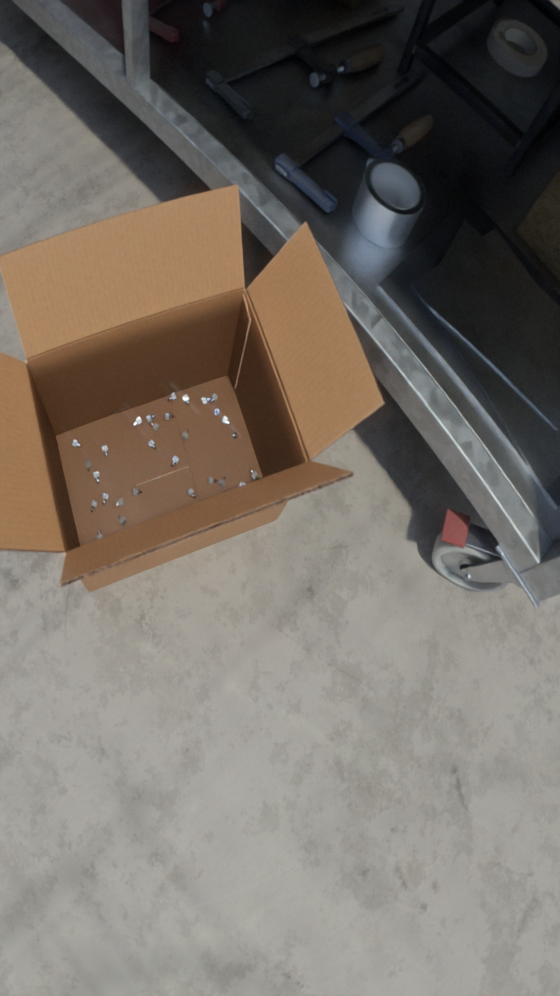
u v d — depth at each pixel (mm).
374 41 843
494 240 728
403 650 844
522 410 662
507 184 771
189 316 742
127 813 785
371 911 755
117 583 861
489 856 771
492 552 718
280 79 805
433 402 670
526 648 847
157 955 739
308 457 672
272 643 844
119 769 799
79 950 738
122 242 637
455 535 745
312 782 799
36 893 755
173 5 850
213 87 780
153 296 694
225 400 924
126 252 647
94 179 1045
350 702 826
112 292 674
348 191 748
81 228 612
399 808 790
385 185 719
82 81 1120
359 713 822
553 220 681
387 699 827
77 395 821
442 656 843
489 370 674
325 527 887
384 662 840
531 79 841
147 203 1031
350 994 726
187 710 820
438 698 828
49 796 788
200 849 775
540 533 634
